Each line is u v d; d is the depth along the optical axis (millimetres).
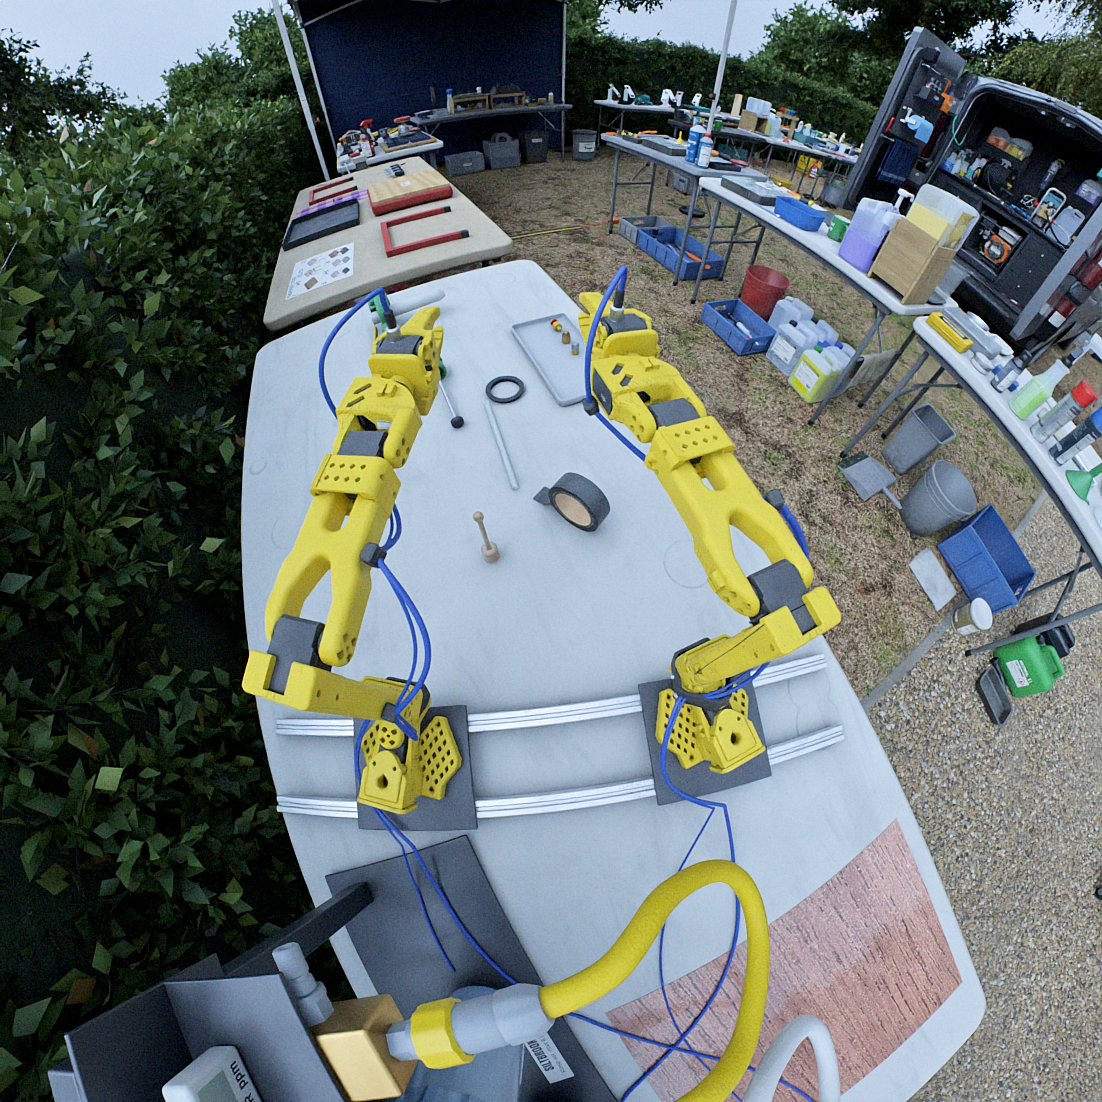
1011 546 1172
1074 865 669
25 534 231
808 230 1153
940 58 933
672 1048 235
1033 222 1419
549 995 119
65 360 340
